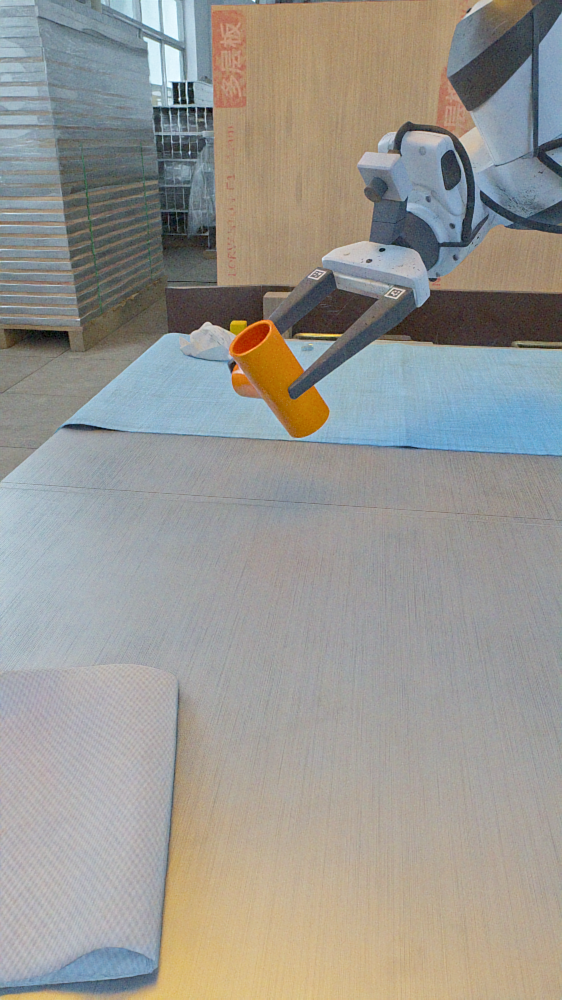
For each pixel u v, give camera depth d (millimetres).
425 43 1158
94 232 3235
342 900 269
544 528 527
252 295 1166
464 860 284
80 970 243
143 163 3830
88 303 3219
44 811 299
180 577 468
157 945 246
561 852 287
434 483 596
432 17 1142
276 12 1172
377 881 276
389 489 586
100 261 3337
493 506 558
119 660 393
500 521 536
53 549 500
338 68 1191
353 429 704
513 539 512
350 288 615
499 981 243
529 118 528
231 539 512
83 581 464
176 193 5989
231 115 1245
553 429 702
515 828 297
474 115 561
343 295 1151
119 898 249
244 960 249
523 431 698
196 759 330
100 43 3165
